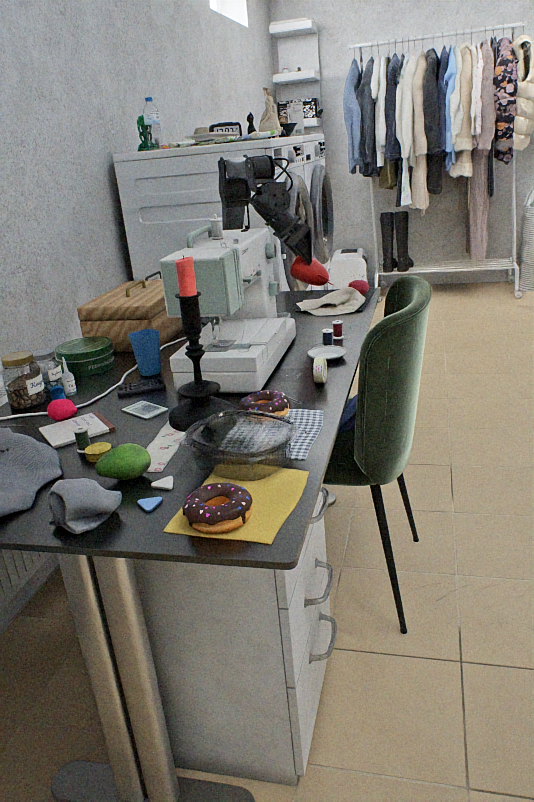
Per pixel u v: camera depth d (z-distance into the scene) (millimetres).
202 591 1152
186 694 1266
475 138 4246
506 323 4044
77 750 1424
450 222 4977
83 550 876
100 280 2329
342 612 1753
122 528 912
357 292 1927
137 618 1093
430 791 1261
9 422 1326
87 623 1109
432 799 1246
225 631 1176
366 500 2270
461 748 1341
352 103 4293
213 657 1209
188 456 1104
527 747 1329
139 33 2625
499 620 1671
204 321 1939
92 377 1546
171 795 1250
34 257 1941
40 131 1967
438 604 1748
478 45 4159
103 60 2340
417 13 4496
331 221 3271
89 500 900
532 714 1401
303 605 1257
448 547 1977
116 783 1270
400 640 1638
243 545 846
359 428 1444
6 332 1816
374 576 1882
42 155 1978
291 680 1188
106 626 1118
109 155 2388
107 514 934
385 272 4799
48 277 2013
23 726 1498
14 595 1706
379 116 4322
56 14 2046
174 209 2340
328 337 1576
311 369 1455
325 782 1299
